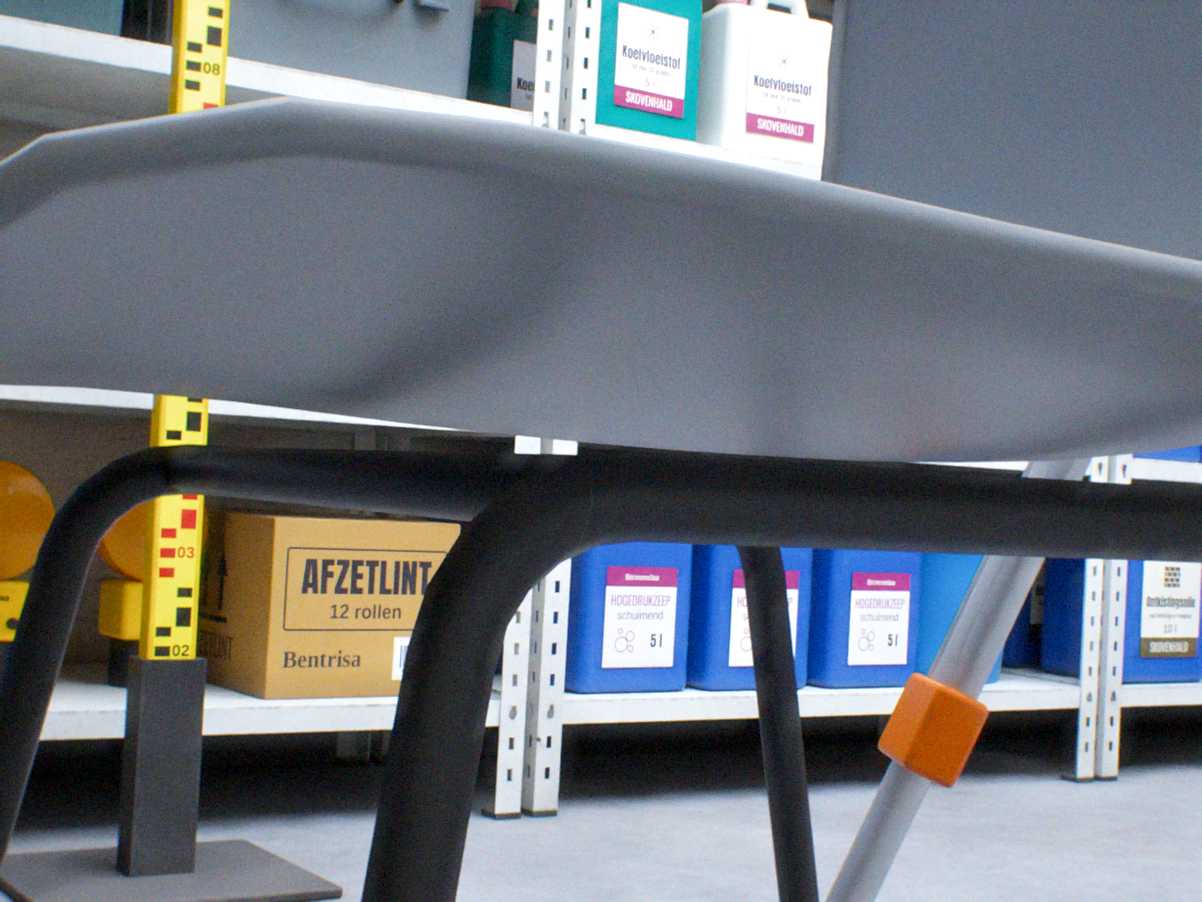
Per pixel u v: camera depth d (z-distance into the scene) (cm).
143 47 207.2
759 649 76.7
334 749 272.1
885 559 274.4
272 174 26.9
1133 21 70.7
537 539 34.4
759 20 260.0
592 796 254.4
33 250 28.1
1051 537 40.7
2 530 215.7
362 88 222.2
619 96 245.7
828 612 269.1
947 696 87.4
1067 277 32.8
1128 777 300.7
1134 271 33.2
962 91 77.6
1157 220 67.0
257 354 39.1
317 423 269.3
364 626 228.7
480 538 34.2
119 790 239.5
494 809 235.2
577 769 277.9
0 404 244.1
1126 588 301.2
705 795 260.4
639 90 247.7
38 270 29.5
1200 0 67.9
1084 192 70.7
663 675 252.3
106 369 41.3
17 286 29.7
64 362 39.8
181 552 188.3
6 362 37.6
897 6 81.4
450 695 33.2
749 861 215.2
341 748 272.3
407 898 32.4
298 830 219.3
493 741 287.0
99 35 204.5
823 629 269.5
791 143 262.8
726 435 49.1
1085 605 292.2
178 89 188.7
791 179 29.6
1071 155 71.9
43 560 62.3
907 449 51.5
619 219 29.9
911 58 80.2
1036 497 40.6
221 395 48.0
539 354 38.5
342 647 227.0
